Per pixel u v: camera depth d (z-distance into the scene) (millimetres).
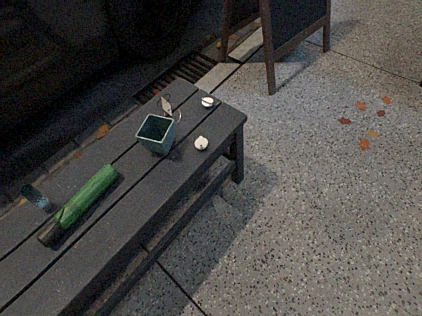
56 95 1446
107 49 1535
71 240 672
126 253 717
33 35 1213
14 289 617
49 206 725
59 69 1377
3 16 1128
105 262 632
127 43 1646
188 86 978
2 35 1144
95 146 849
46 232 639
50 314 577
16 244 681
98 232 678
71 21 1305
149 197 722
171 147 817
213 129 843
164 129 806
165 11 1781
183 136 839
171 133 764
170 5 1782
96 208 719
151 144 741
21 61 1218
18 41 1183
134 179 761
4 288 622
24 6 1157
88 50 1452
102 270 629
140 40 1710
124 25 1572
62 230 660
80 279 614
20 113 1339
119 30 1572
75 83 1501
